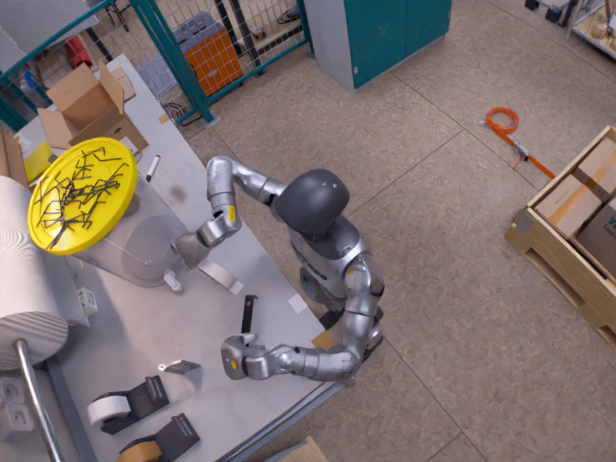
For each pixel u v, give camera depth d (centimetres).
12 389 82.1
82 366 106.8
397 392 171.4
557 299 174.8
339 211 71.6
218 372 99.8
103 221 80.3
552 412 154.0
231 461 153.8
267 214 223.3
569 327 168.1
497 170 210.0
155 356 104.6
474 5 274.3
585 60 234.4
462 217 202.0
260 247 113.4
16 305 72.9
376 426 166.6
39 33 178.8
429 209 207.2
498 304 179.6
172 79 291.9
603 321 155.0
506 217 197.5
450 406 164.5
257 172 92.0
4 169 105.2
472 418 160.4
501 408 159.7
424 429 162.4
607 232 148.5
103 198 83.7
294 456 160.2
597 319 158.5
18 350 76.0
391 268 197.1
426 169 218.0
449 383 168.9
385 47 229.2
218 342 103.4
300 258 93.4
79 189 85.0
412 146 226.2
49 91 128.8
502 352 170.0
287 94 261.7
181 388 99.5
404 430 163.8
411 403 168.2
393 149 227.6
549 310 173.4
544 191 164.1
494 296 181.6
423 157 221.7
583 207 159.1
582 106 218.6
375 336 146.9
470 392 165.4
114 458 93.7
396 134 231.8
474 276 187.6
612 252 152.0
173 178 130.5
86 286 118.5
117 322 111.1
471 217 201.0
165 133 140.8
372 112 242.2
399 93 245.5
